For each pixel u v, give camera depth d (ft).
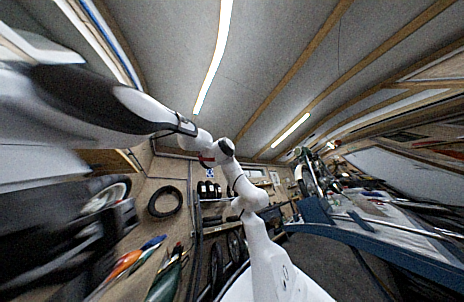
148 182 5.476
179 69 3.768
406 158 13.004
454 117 12.464
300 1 3.382
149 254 1.573
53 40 2.513
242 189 1.617
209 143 1.605
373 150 14.328
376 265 4.728
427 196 12.589
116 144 0.630
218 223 5.140
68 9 2.368
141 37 3.188
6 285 0.426
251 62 4.166
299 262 4.683
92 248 0.508
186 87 4.471
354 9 4.000
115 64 2.851
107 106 0.448
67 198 0.484
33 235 0.444
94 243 0.509
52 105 0.451
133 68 3.334
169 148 7.666
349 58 5.136
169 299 3.513
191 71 3.936
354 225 2.016
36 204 0.452
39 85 0.417
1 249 0.435
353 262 4.700
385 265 4.399
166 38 3.197
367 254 5.128
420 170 12.799
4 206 0.432
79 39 2.479
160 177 5.950
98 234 0.519
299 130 10.038
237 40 3.465
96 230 0.526
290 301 1.056
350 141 15.577
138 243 4.298
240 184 1.667
